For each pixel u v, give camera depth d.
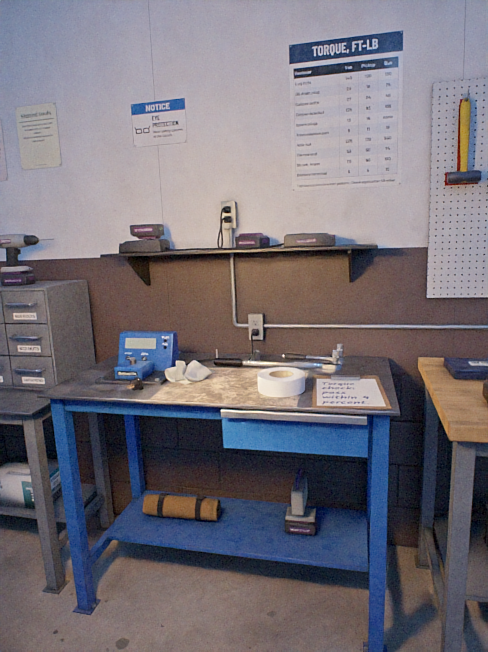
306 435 1.432
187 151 1.982
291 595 1.841
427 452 1.867
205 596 1.854
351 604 1.781
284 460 2.150
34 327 1.923
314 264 1.949
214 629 1.692
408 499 2.047
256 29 1.824
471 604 1.750
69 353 2.030
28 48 2.059
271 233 1.966
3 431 2.506
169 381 1.701
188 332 2.142
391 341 1.936
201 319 2.115
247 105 1.888
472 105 1.686
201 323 2.118
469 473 1.266
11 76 2.103
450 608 1.356
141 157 2.034
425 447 1.865
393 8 1.699
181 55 1.910
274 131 1.883
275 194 1.931
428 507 1.910
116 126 2.033
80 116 2.063
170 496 2.038
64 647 1.635
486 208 1.741
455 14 1.657
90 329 2.189
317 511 2.041
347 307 1.951
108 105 2.023
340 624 1.691
